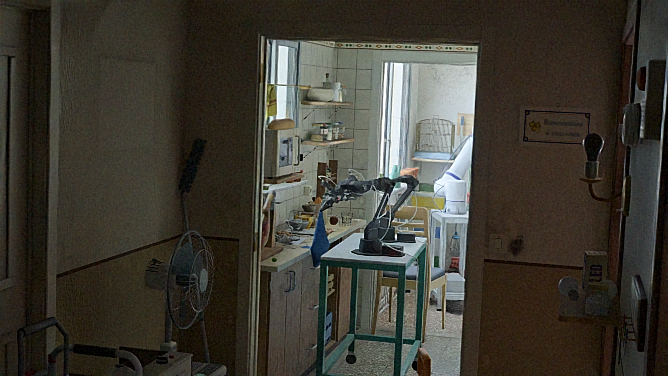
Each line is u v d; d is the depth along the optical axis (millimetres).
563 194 4258
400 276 5340
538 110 4239
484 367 4410
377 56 7236
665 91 1675
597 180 2885
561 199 4262
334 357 5842
